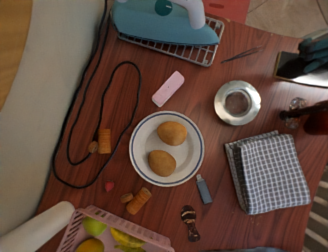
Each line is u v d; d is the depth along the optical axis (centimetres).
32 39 33.5
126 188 47.8
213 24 47.9
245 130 46.7
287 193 39.1
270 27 121.2
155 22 40.8
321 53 35.4
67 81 46.1
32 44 33.7
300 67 45.4
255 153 40.3
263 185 39.5
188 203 46.9
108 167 48.2
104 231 47.5
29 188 45.9
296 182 39.0
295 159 39.8
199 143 45.4
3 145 35.2
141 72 48.5
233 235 46.1
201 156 45.0
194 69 47.8
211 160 46.9
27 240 34.2
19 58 13.2
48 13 35.1
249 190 38.9
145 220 47.3
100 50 49.3
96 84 49.0
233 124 43.5
